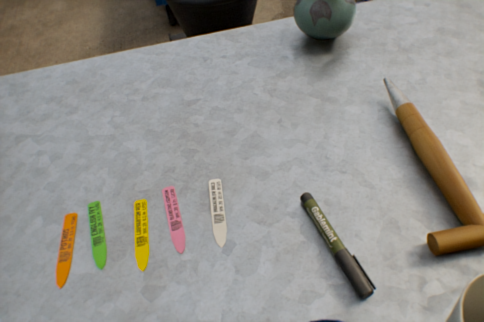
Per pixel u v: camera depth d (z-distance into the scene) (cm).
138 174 52.5
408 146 51.8
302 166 51.1
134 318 40.0
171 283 42.1
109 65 69.6
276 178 50.1
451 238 40.3
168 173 52.2
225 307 39.9
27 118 61.9
